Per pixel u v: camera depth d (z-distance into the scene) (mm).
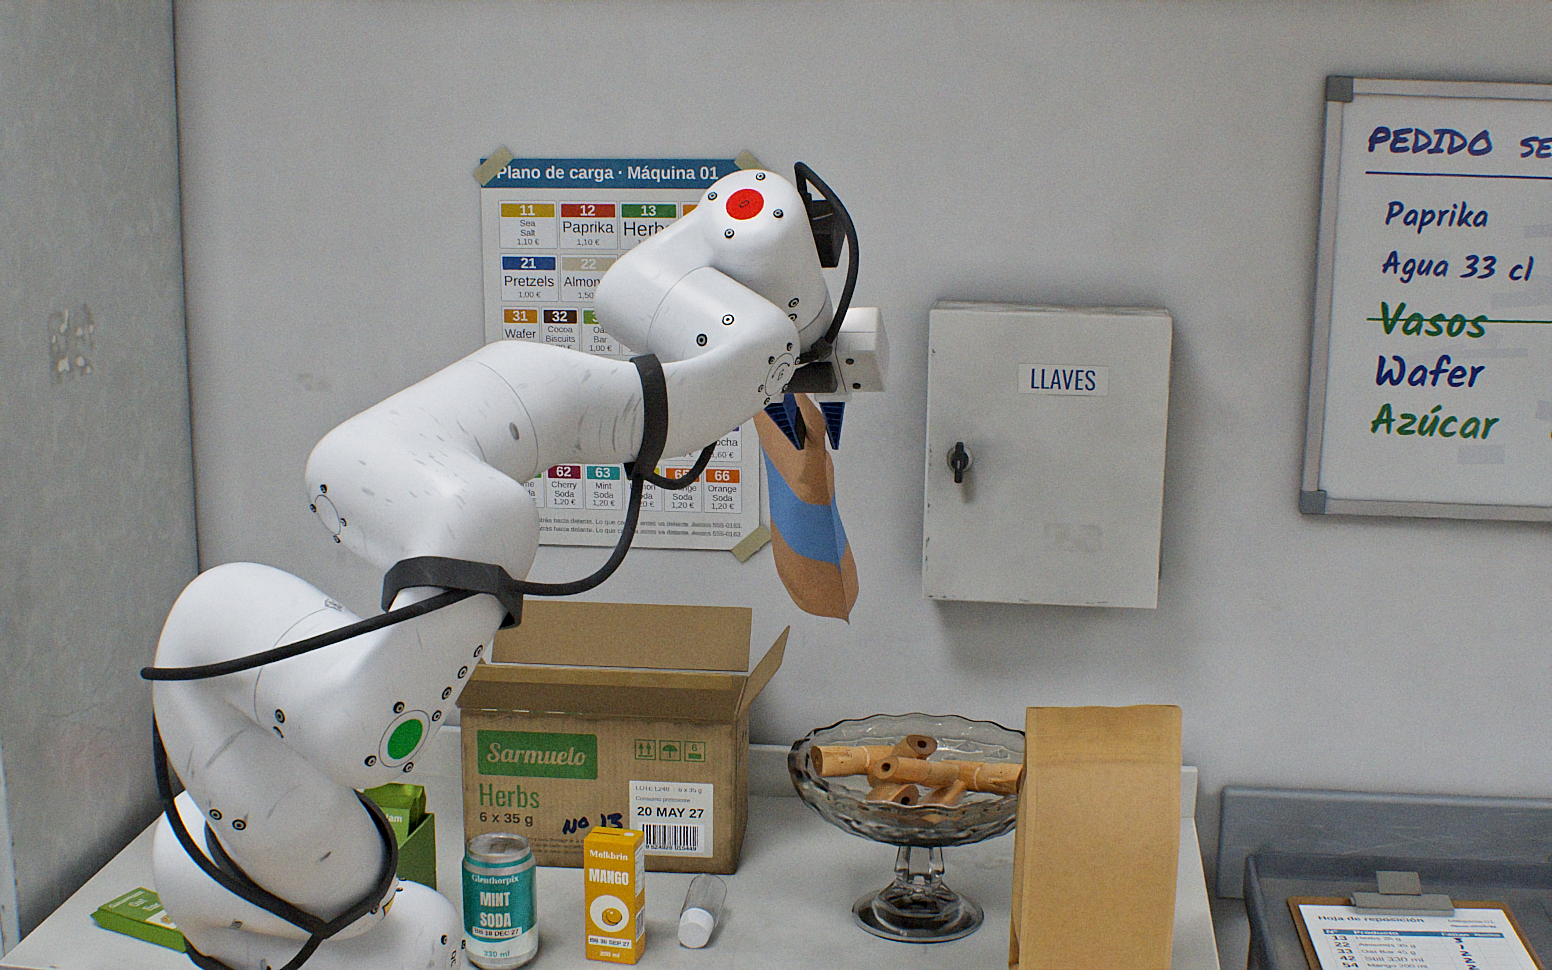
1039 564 2108
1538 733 2166
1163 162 2087
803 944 1896
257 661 1113
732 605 2253
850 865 2078
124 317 2091
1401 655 2168
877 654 2244
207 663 1171
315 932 1271
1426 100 2029
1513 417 2086
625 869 1828
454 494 1130
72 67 1947
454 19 2150
